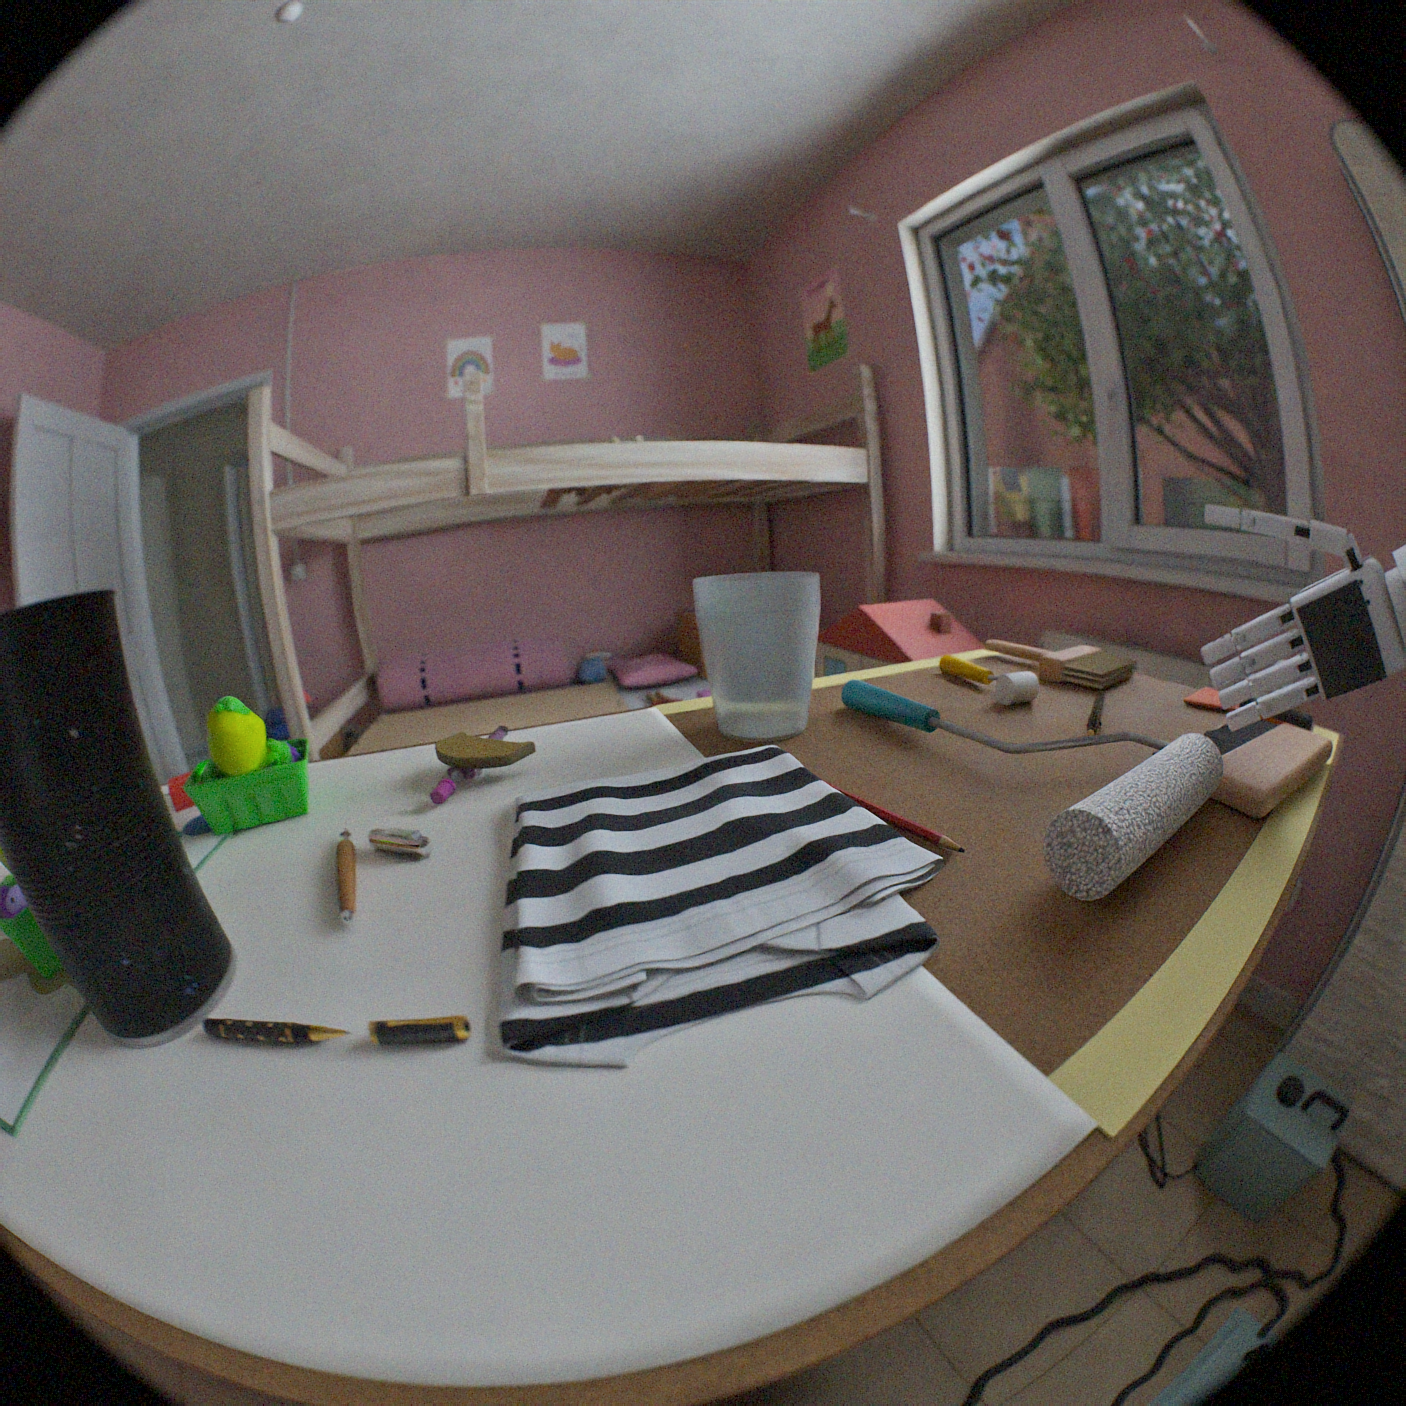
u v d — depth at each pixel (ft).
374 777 1.419
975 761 1.246
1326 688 0.586
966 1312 0.975
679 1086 0.492
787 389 7.245
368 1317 0.167
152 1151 0.230
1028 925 0.658
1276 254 1.057
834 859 0.844
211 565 8.807
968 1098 0.410
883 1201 0.318
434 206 4.591
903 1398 0.588
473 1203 0.329
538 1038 0.556
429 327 6.179
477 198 4.672
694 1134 0.427
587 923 0.750
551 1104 0.466
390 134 2.945
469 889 0.889
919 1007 0.559
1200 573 2.523
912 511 5.400
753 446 5.006
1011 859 0.829
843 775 1.260
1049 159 2.346
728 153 4.342
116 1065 0.319
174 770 6.100
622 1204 0.345
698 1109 0.459
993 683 1.887
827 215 5.125
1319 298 0.864
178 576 8.509
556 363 6.962
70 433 3.213
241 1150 0.302
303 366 5.656
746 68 2.780
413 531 6.758
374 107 2.429
